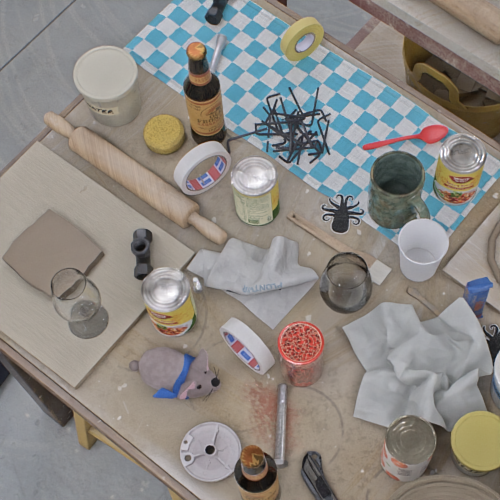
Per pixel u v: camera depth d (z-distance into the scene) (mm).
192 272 1621
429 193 1662
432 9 1697
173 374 1494
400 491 1261
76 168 1678
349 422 1528
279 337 1465
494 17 1629
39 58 2716
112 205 1651
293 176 1680
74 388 1551
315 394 1545
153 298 1496
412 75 2158
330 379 1553
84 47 2726
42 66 2707
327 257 1626
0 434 2346
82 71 1648
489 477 1495
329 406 1537
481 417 1453
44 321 1581
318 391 1546
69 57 2716
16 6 2778
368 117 1716
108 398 1548
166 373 1492
